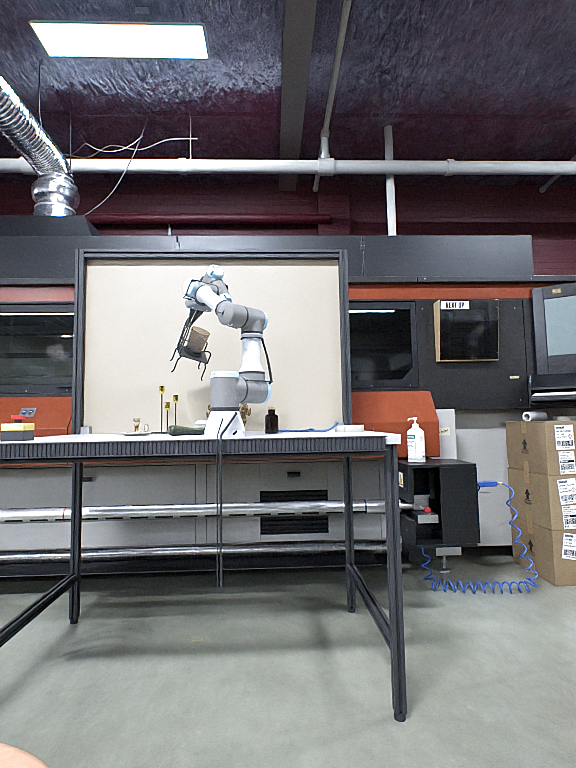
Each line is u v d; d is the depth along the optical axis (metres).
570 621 1.979
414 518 2.260
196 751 1.240
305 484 2.719
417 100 4.224
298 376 2.235
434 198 5.576
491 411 2.926
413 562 2.823
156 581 2.568
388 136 4.530
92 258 2.217
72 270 3.159
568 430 2.457
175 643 1.846
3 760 0.628
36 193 3.536
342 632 1.915
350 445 1.368
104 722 1.367
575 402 2.547
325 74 3.909
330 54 3.711
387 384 2.768
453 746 1.242
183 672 1.632
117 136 4.624
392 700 1.377
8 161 4.219
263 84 4.002
